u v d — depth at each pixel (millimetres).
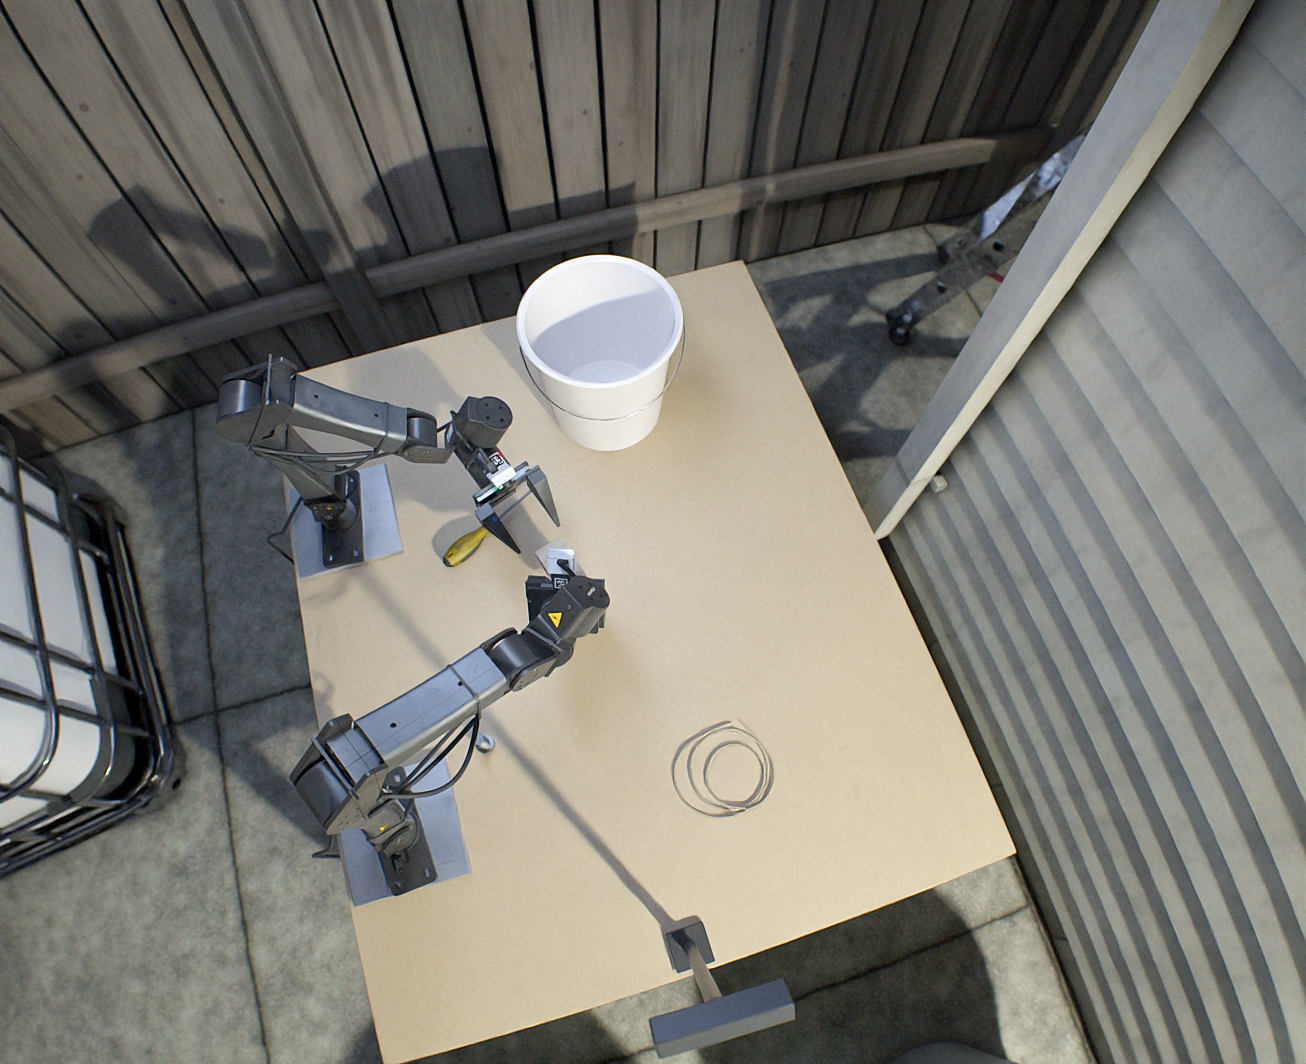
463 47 1636
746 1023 606
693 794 1191
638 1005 1747
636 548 1357
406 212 2009
